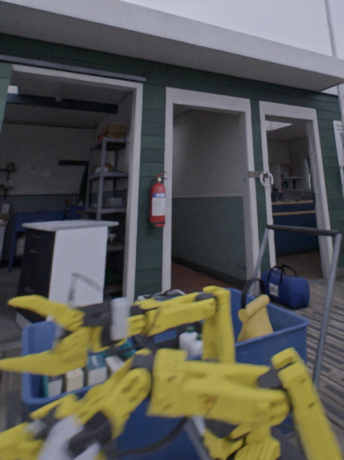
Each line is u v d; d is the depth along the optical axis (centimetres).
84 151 664.3
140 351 34.5
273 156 906.7
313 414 30.5
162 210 311.0
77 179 643.6
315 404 30.7
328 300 130.7
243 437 53.4
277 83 454.5
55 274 257.5
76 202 631.6
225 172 447.8
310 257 561.4
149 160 334.5
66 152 647.0
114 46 331.2
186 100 375.0
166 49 341.1
